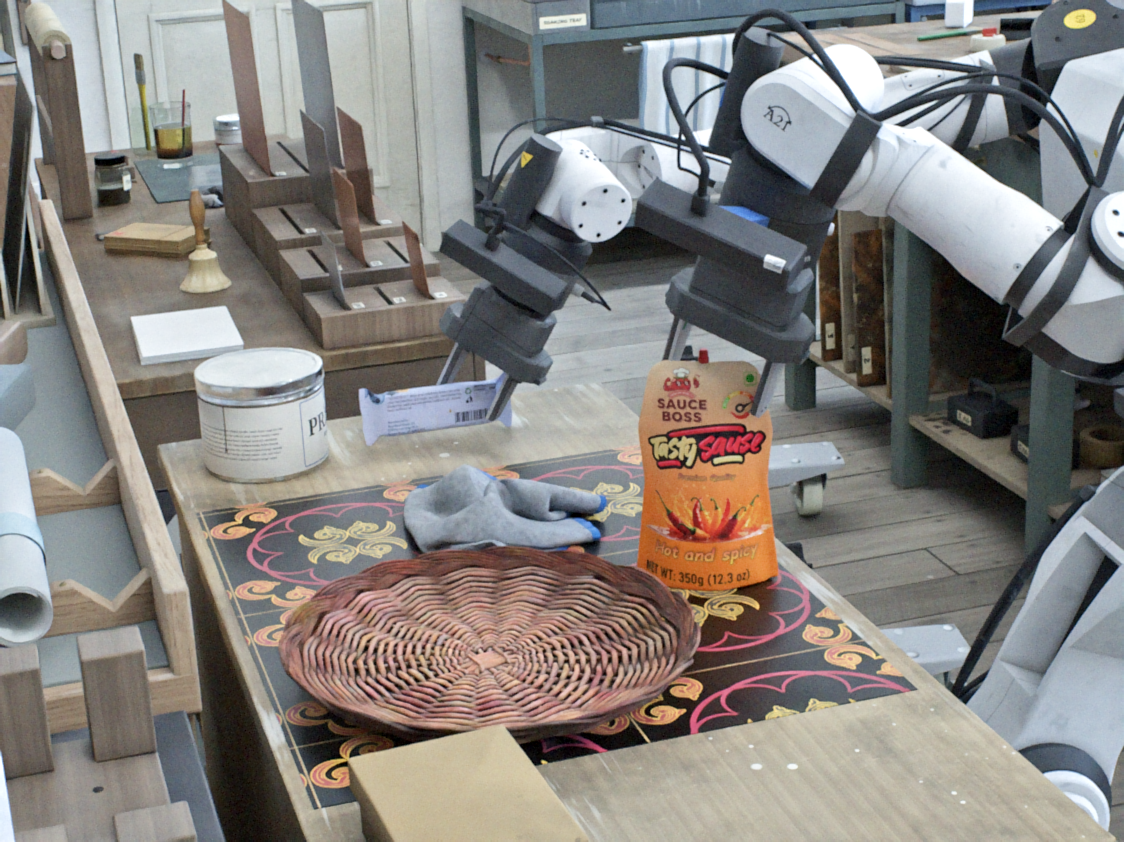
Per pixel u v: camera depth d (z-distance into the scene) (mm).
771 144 1417
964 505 4119
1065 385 3588
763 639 1531
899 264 4081
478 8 5900
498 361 1956
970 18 4542
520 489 1742
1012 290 1383
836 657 1496
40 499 1841
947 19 4475
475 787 1229
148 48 5880
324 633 1528
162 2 5852
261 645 1559
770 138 1415
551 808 1201
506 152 6331
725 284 1516
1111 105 1711
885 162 1386
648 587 1557
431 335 2830
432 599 1595
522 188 1874
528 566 1622
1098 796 1861
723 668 1487
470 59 6116
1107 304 1358
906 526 4025
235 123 4183
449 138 6257
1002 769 1329
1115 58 1800
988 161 3668
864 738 1378
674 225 1389
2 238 3035
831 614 1569
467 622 1561
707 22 5558
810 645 1518
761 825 1275
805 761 1351
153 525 1626
